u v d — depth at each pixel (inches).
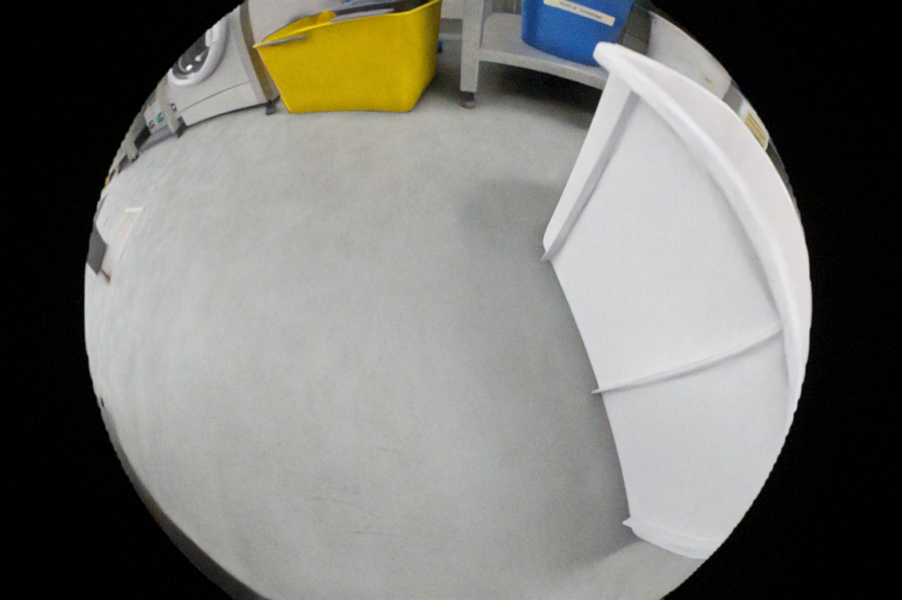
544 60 17.29
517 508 12.13
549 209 19.08
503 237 18.05
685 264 7.22
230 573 8.38
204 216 19.24
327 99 22.49
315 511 11.75
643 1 12.14
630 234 9.68
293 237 18.03
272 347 15.12
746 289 4.80
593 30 13.77
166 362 14.26
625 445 12.24
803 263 5.26
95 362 12.51
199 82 18.43
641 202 8.53
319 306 16.14
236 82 21.62
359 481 12.58
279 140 22.68
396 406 14.13
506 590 10.06
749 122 11.37
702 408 6.96
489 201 19.20
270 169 20.97
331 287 16.61
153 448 11.44
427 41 19.75
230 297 16.29
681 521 6.93
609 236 11.06
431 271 17.05
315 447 13.14
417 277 16.90
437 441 13.50
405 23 14.44
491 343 15.45
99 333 14.23
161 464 11.09
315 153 21.47
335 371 14.73
